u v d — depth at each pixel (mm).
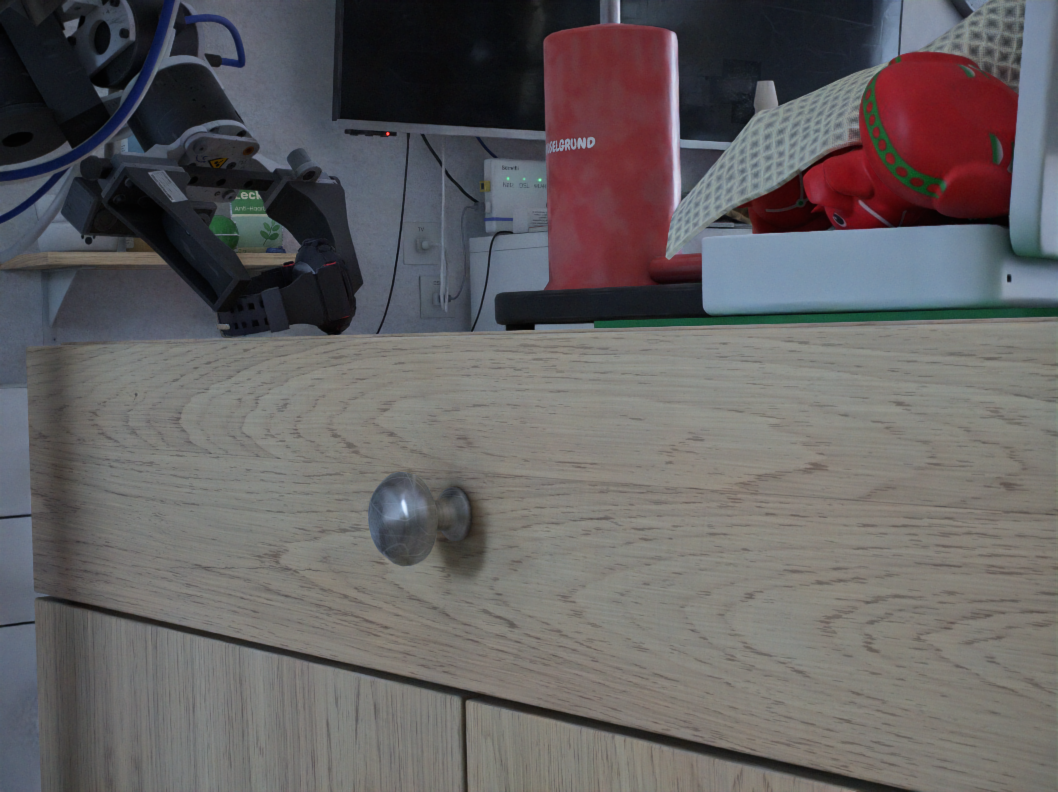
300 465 784
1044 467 491
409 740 728
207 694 856
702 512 594
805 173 830
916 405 524
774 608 570
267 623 811
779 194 832
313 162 1066
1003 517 502
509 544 673
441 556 707
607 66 1104
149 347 888
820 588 555
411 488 673
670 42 1122
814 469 555
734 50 3817
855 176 764
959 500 513
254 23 3293
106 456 929
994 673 506
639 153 1107
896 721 534
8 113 1041
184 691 874
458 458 696
